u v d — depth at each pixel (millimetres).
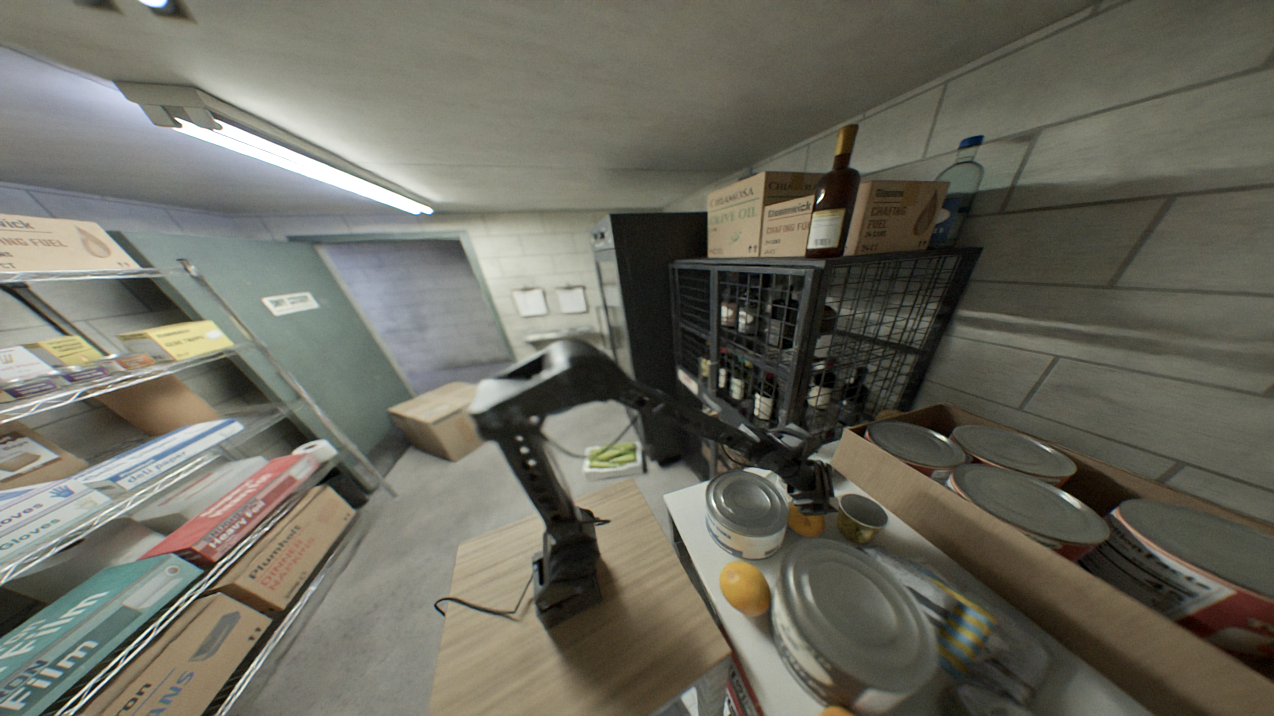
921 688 359
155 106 547
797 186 861
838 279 1055
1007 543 414
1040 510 435
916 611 329
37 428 913
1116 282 532
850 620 325
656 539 537
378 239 1893
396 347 3552
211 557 913
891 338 921
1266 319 425
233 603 951
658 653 384
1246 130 407
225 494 1077
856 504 564
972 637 372
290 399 1431
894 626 317
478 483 1814
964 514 458
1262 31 385
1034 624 411
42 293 986
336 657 1034
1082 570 352
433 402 2072
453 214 1968
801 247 750
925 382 871
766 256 880
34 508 659
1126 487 492
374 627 1114
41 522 662
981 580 450
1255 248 420
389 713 896
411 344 3590
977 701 314
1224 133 420
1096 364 575
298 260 1674
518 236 2149
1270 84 388
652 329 1368
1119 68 480
